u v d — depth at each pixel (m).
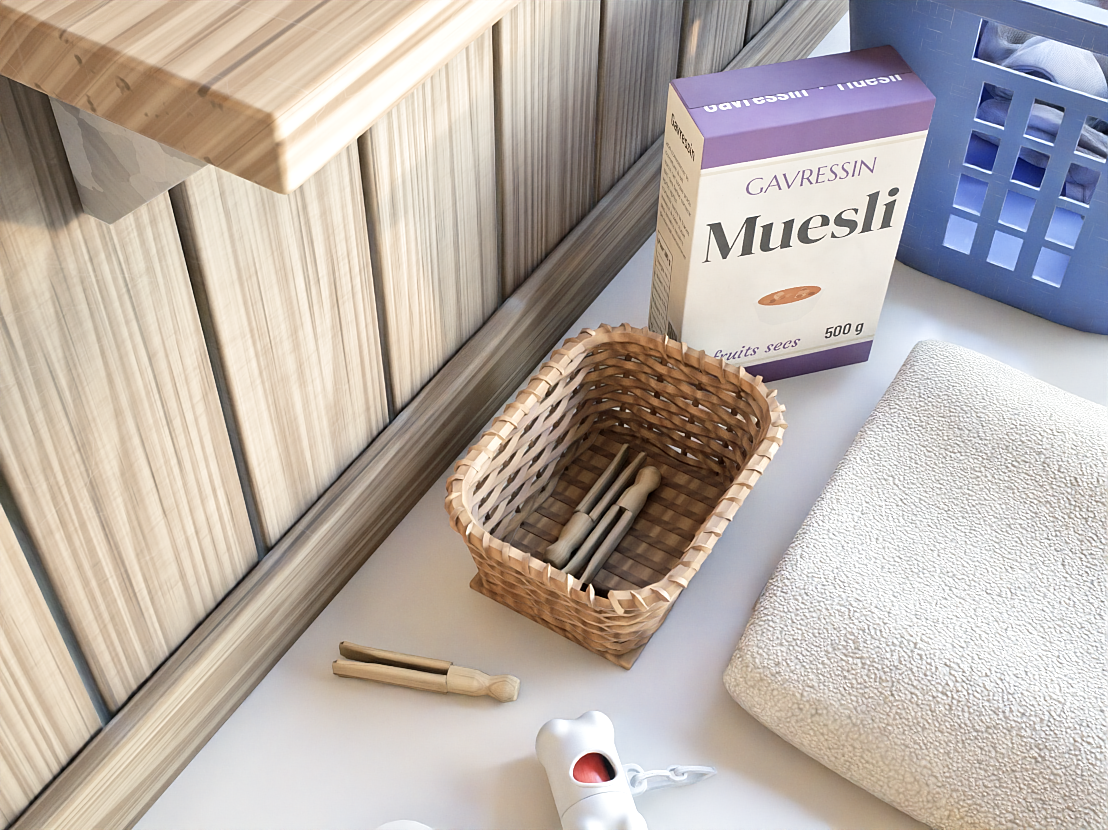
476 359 0.879
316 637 0.816
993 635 0.756
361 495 0.809
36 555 0.606
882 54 0.845
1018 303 1.013
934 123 0.929
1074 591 0.779
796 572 0.782
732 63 1.113
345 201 0.700
